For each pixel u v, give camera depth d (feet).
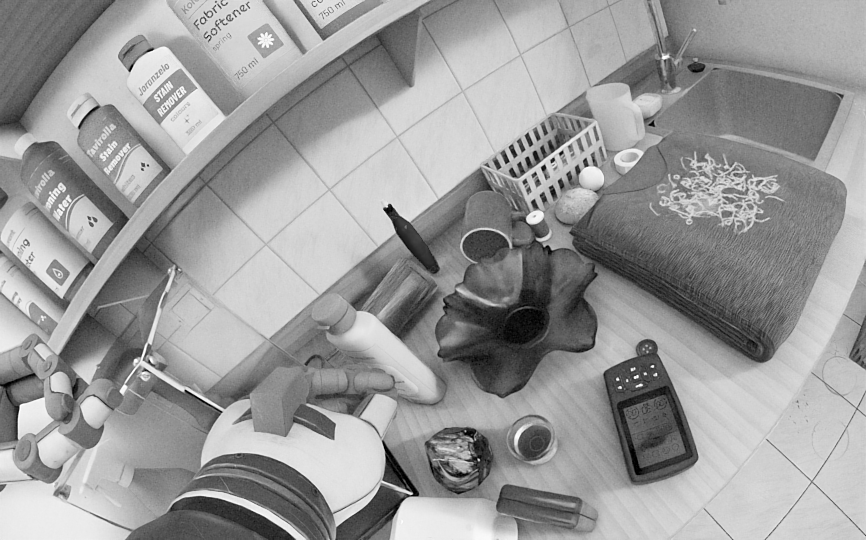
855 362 1.939
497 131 2.105
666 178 1.312
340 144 1.789
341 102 1.681
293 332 2.174
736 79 1.778
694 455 0.715
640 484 0.797
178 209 1.580
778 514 1.752
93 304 1.062
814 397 2.133
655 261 1.113
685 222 1.120
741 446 0.706
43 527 0.604
